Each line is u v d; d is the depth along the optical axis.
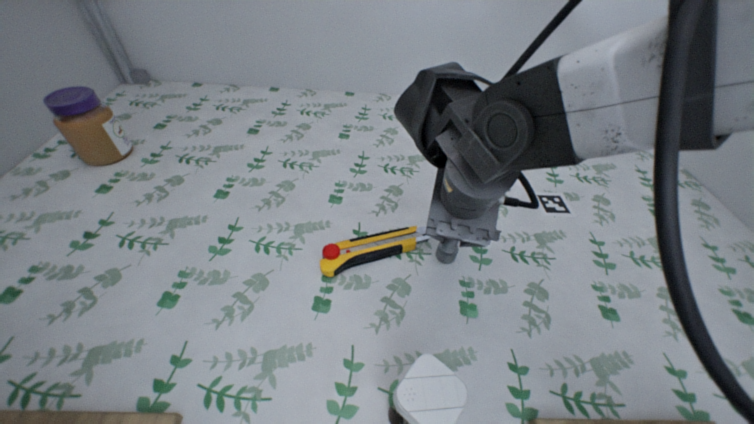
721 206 0.578
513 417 0.325
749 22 0.109
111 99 0.707
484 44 0.719
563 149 0.170
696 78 0.122
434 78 0.235
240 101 0.735
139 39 0.713
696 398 0.348
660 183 0.117
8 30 0.519
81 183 0.519
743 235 0.530
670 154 0.115
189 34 0.705
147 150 0.589
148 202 0.499
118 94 0.724
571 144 0.165
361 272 0.434
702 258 0.489
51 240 0.439
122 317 0.371
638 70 0.135
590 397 0.342
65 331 0.356
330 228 0.485
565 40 0.712
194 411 0.312
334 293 0.409
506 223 0.515
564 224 0.522
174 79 0.780
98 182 0.523
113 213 0.480
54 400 0.311
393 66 0.756
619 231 0.518
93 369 0.332
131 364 0.337
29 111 0.557
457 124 0.235
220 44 0.720
